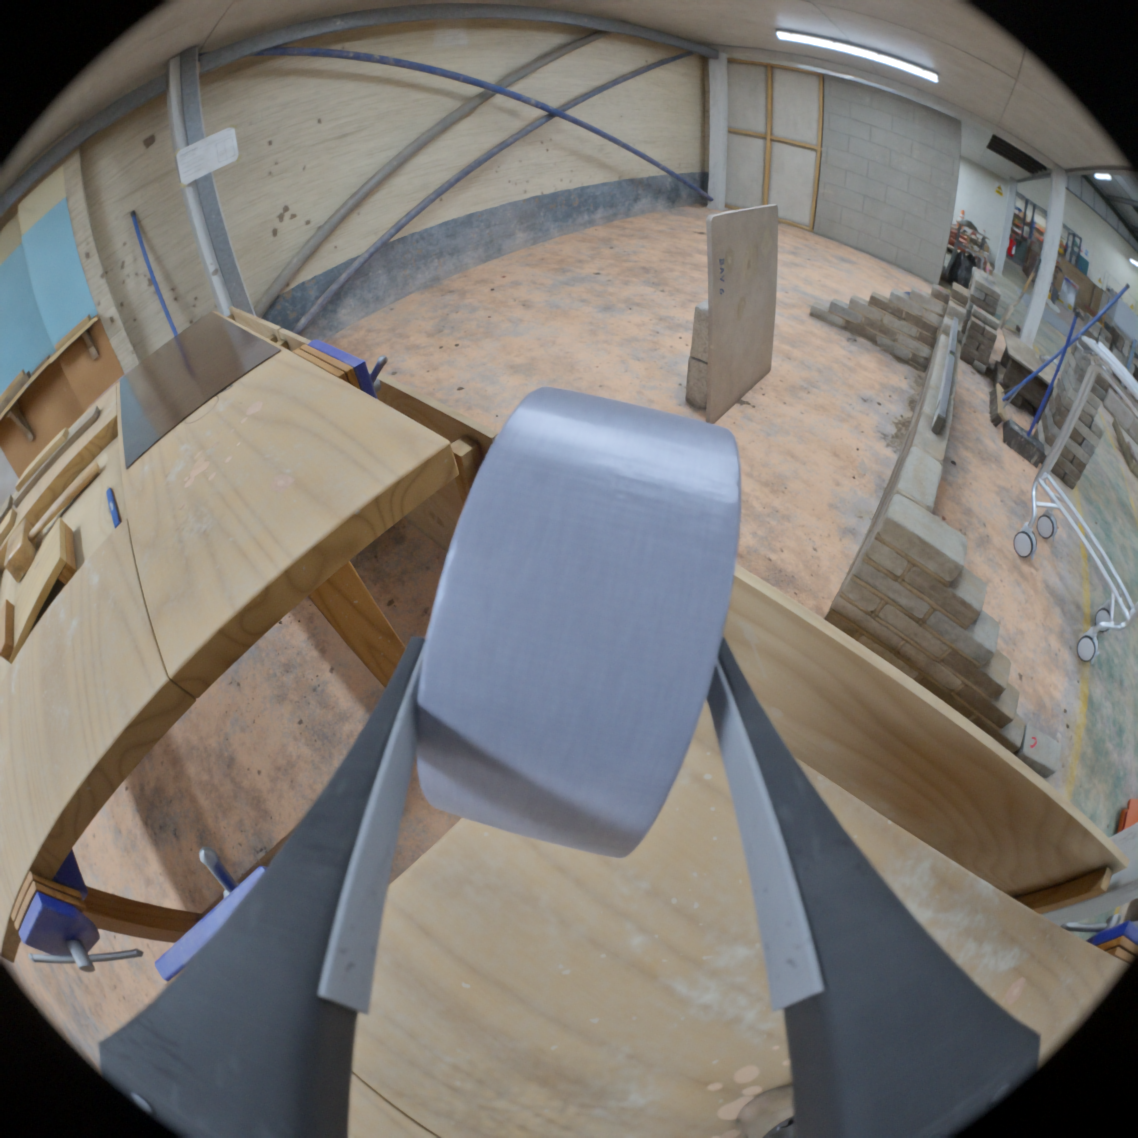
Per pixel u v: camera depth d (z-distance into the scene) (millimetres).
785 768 70
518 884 224
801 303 2535
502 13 1385
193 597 353
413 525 1533
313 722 1138
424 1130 109
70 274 902
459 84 1909
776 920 52
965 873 183
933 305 1787
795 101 2785
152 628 336
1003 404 1768
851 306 2184
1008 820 442
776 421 1770
